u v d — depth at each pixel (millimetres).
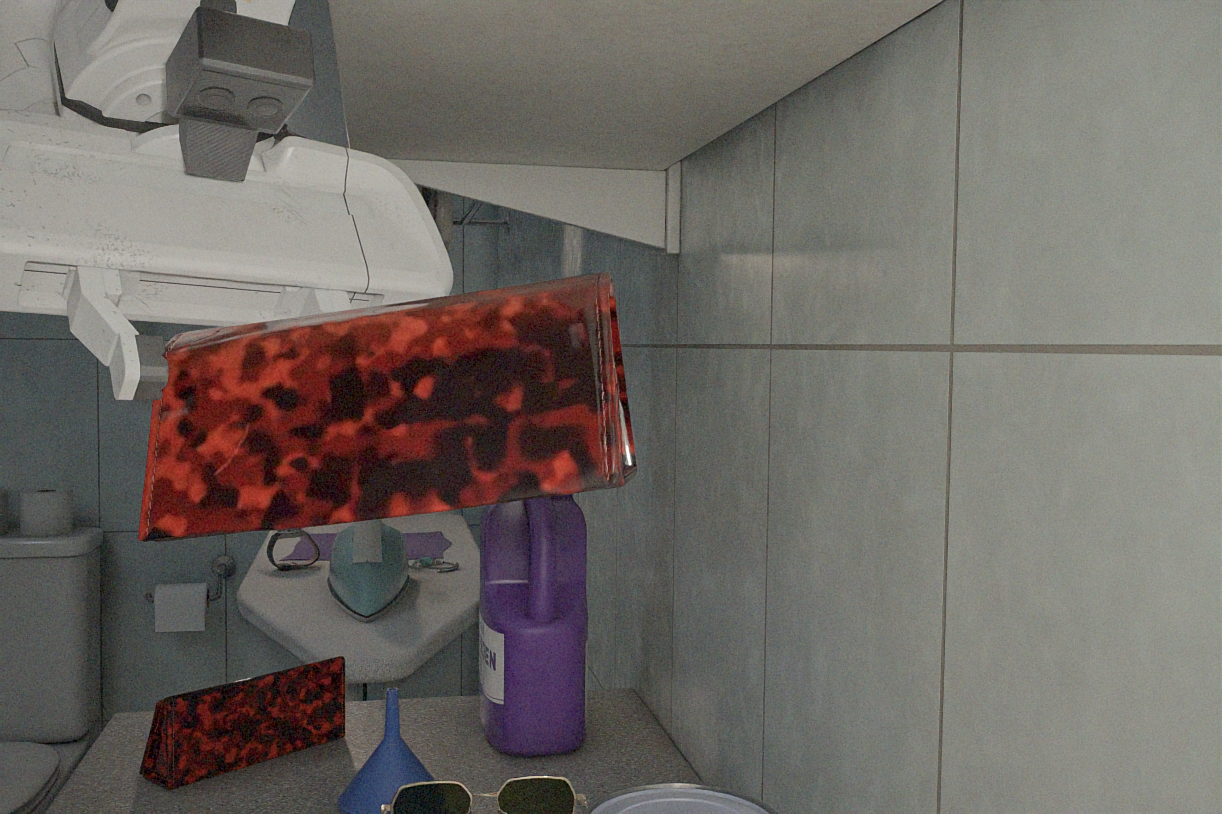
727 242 873
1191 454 375
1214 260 365
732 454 860
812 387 702
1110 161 417
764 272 790
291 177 485
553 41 585
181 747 904
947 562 536
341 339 407
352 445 390
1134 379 403
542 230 1856
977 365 509
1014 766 479
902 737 581
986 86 502
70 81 468
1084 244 432
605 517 1341
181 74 416
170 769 898
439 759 977
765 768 787
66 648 2247
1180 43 380
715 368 904
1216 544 364
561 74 656
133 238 421
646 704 1135
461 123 805
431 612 1476
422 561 1758
